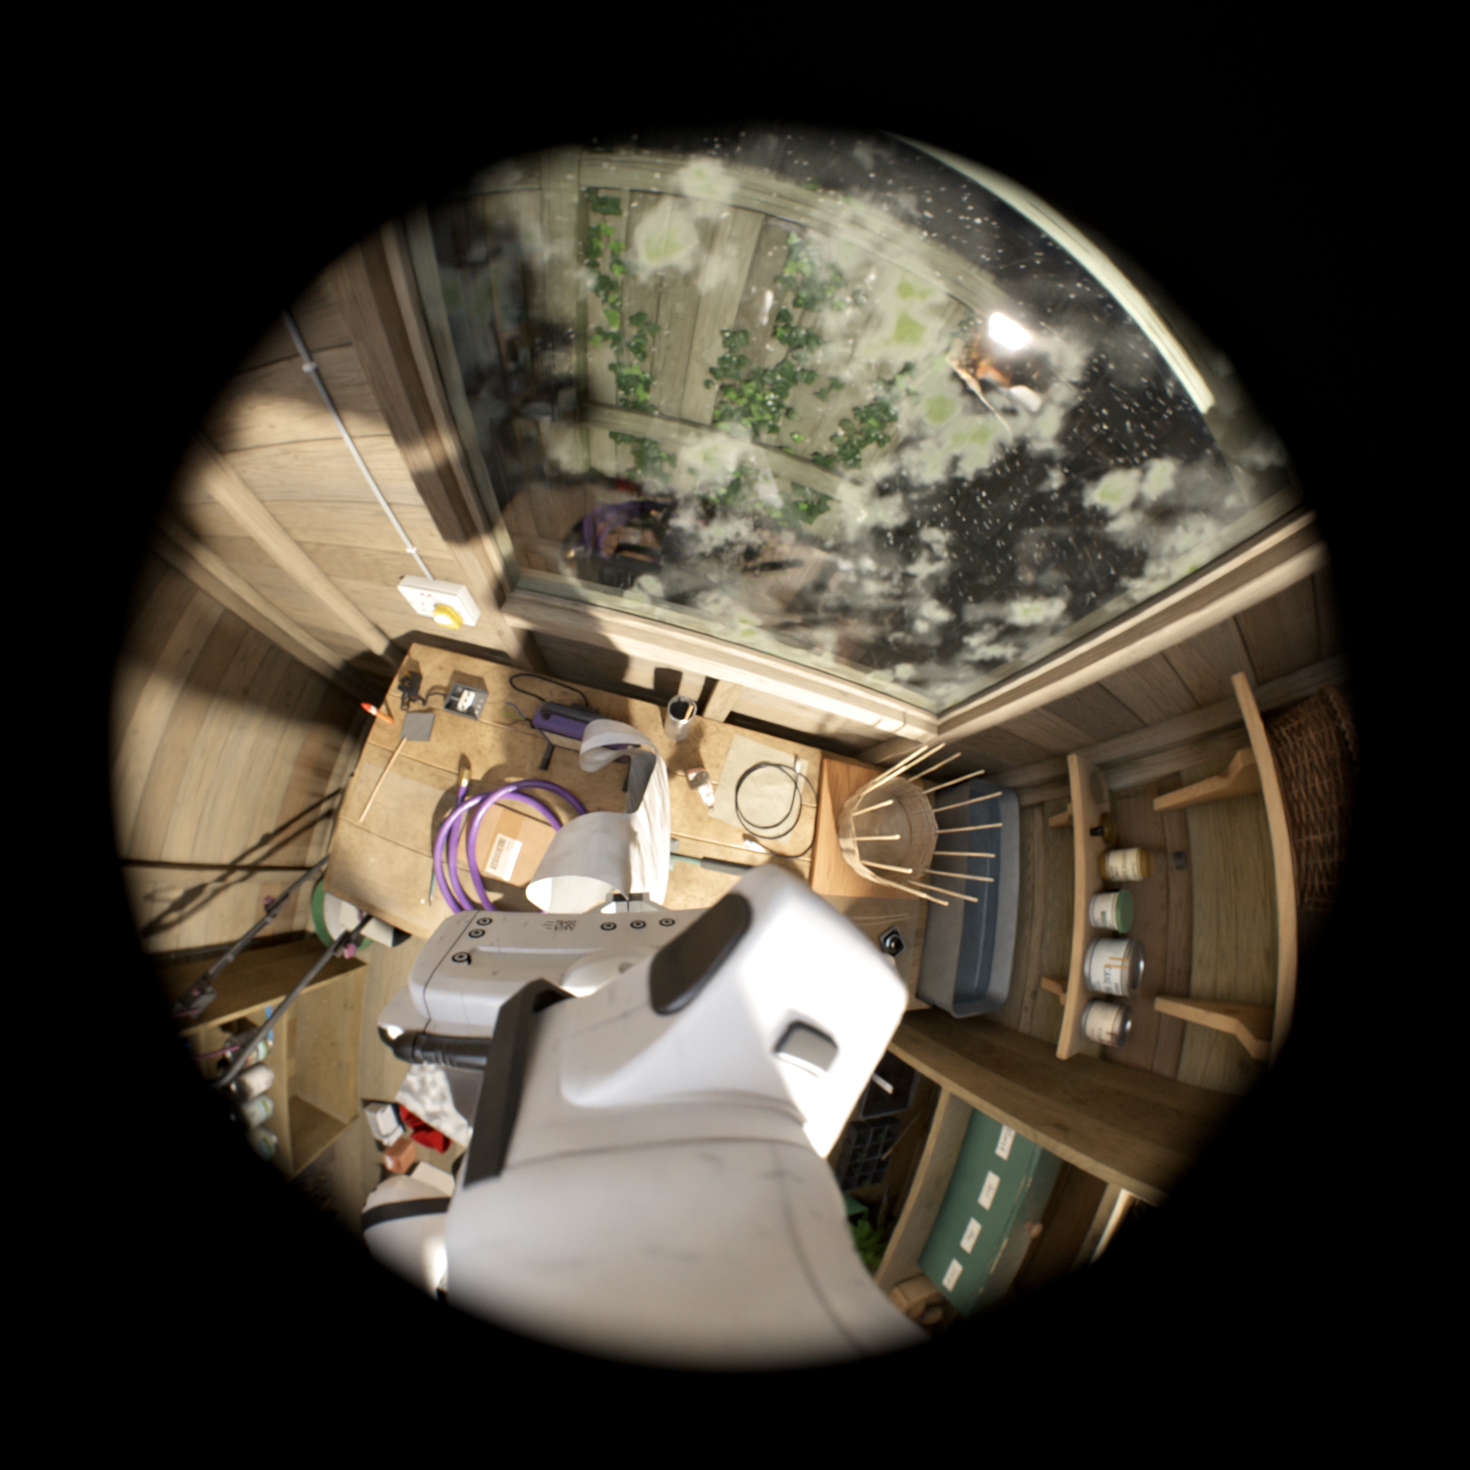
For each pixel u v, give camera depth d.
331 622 0.652
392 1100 0.764
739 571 1.338
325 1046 0.689
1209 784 0.288
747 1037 0.058
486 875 0.543
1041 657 0.391
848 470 0.853
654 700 0.816
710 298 0.474
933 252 0.274
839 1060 0.067
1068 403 0.455
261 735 0.656
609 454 0.911
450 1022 0.087
